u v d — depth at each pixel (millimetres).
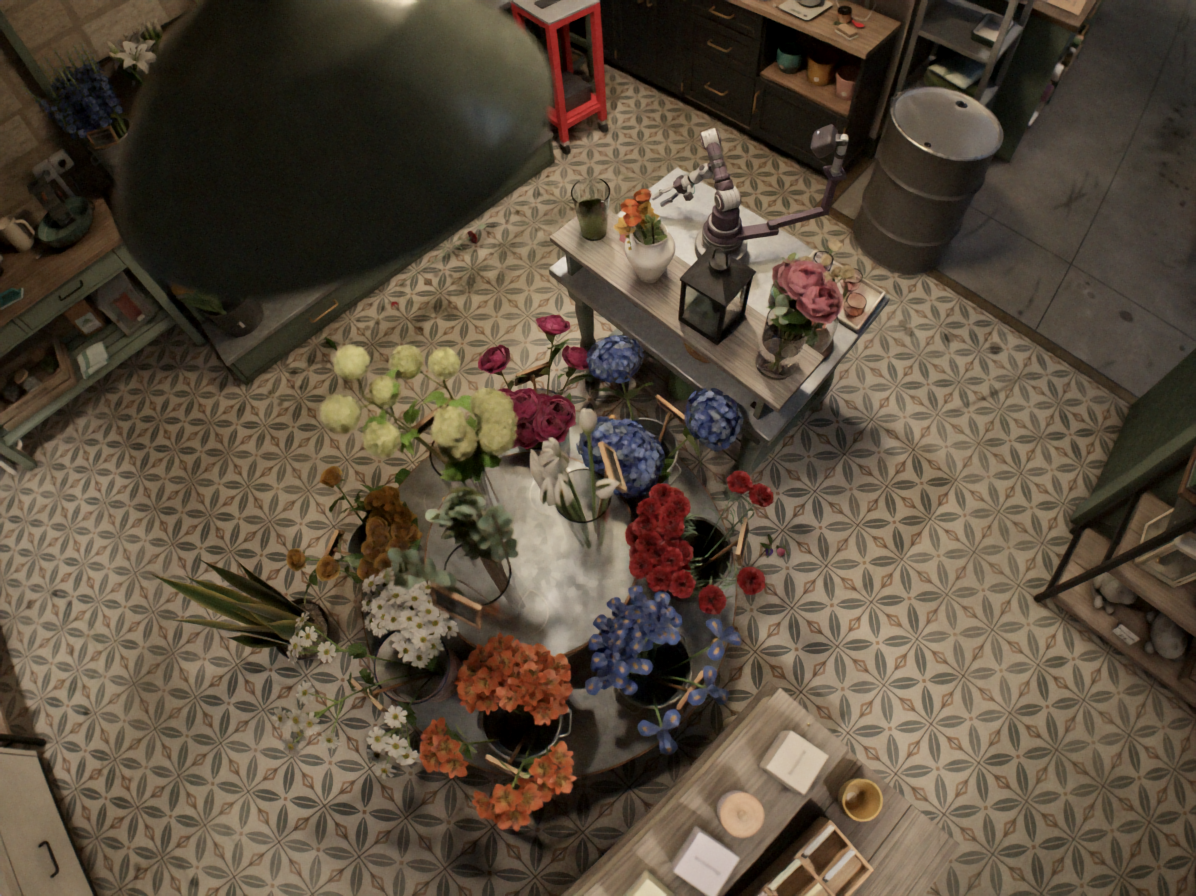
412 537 1693
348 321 3088
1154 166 3146
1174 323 2523
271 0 459
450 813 1767
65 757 1886
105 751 1906
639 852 1001
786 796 1032
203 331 3139
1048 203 3070
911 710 1797
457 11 535
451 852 1689
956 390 2506
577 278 2179
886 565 2117
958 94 2597
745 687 1932
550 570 1681
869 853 1059
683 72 3630
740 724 1266
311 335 3043
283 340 2931
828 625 2020
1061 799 1523
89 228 2545
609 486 1225
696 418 1667
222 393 2892
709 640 1799
